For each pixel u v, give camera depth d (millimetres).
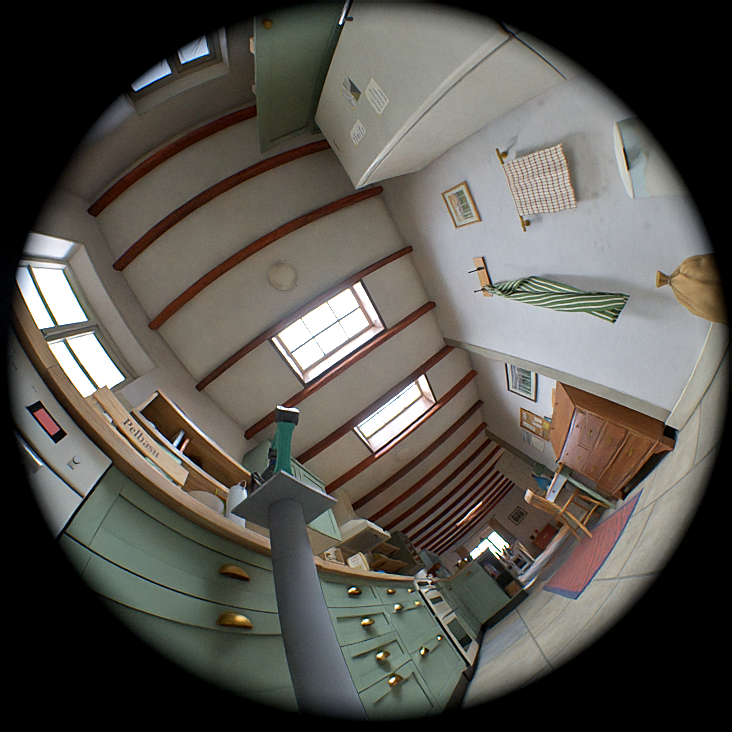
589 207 533
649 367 578
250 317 1633
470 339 2080
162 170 896
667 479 366
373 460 2514
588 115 258
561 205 612
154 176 881
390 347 2275
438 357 2478
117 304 885
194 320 1428
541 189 641
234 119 950
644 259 423
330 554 1423
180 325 1381
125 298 988
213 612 191
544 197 660
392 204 1723
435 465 3294
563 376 1225
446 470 3514
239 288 1528
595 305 673
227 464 1015
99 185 605
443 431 3084
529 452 2650
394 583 921
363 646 349
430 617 801
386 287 2066
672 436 495
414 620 677
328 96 606
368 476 2706
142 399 846
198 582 225
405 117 497
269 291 1642
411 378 2401
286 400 1961
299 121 819
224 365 1550
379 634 444
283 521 417
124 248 961
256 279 1568
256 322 1666
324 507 550
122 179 694
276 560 320
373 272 1967
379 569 1924
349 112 629
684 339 353
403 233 1905
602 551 594
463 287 1715
